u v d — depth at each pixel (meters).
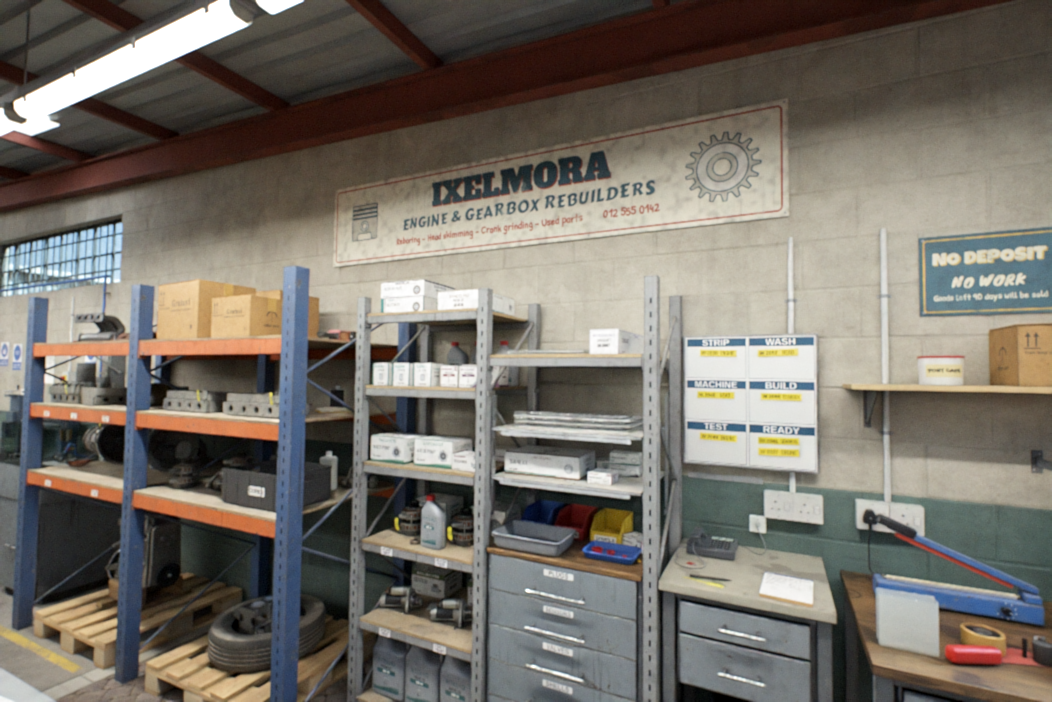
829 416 2.021
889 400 1.937
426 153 2.964
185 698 2.426
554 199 2.575
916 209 1.924
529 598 1.976
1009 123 1.815
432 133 2.951
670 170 2.324
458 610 2.291
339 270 3.235
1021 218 1.790
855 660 1.879
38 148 4.271
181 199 4.024
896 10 1.890
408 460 2.338
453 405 2.809
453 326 2.765
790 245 2.086
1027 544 1.748
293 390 2.167
